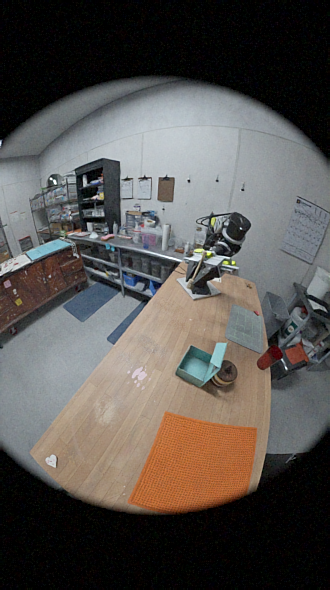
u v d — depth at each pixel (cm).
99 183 149.0
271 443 60.3
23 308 134.9
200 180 123.7
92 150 146.5
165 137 105.1
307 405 76.9
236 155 88.6
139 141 118.3
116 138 123.4
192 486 15.8
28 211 255.2
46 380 104.0
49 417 76.5
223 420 31.9
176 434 29.3
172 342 57.1
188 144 102.0
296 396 90.5
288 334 128.9
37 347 131.2
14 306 123.4
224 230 34.5
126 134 115.8
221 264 31.7
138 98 73.4
